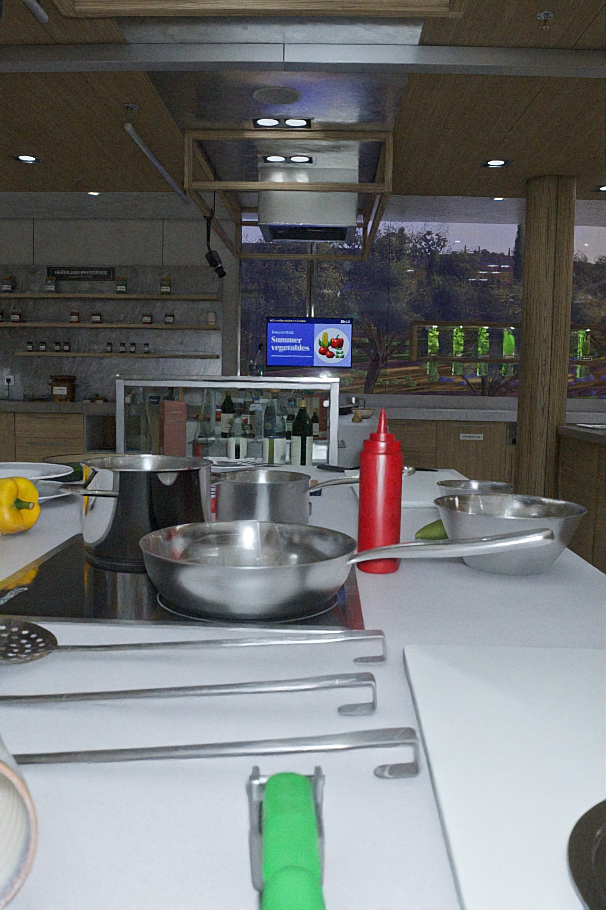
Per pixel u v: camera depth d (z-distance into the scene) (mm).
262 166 4686
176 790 450
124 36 2879
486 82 3263
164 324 6936
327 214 4721
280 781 385
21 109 3699
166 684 608
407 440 6551
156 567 778
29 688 592
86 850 389
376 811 432
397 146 4219
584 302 6791
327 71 3019
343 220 4722
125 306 6930
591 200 5773
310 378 2186
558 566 1028
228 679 621
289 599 755
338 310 6861
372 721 549
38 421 6480
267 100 3532
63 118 3832
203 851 391
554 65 2903
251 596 742
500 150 4236
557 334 4794
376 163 4567
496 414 6494
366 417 4824
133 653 674
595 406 6873
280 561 949
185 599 765
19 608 785
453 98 3466
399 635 738
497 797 425
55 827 408
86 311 6944
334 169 4694
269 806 360
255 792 388
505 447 6533
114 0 2026
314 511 1423
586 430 4447
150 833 406
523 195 5249
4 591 845
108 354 6788
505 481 6561
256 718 550
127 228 6874
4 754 341
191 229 6859
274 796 369
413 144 4175
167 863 380
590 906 322
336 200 4711
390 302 6841
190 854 388
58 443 6453
